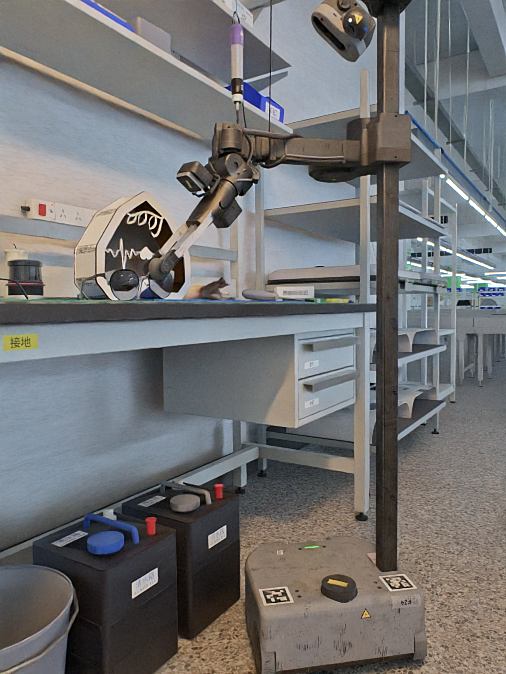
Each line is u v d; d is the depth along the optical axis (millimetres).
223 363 1506
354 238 2962
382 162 1072
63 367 1460
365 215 1951
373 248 3523
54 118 1419
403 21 4083
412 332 2541
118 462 1642
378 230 1109
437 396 2957
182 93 1498
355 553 1212
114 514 1185
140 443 1723
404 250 4079
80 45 1221
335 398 1614
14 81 1318
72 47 1230
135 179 1680
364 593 1042
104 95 1565
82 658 973
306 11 2675
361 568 1142
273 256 2440
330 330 1571
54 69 1341
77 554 993
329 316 1510
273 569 1142
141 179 1703
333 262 3030
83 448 1525
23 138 1342
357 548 1237
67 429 1476
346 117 2004
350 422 2102
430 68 7853
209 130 1812
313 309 1332
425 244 3145
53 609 959
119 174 1622
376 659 1030
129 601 982
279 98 2458
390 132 1058
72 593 888
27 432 1369
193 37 1648
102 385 1581
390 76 1072
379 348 1116
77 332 755
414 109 8177
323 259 2912
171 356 1611
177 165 1852
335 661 1014
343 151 1091
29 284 884
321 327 1465
